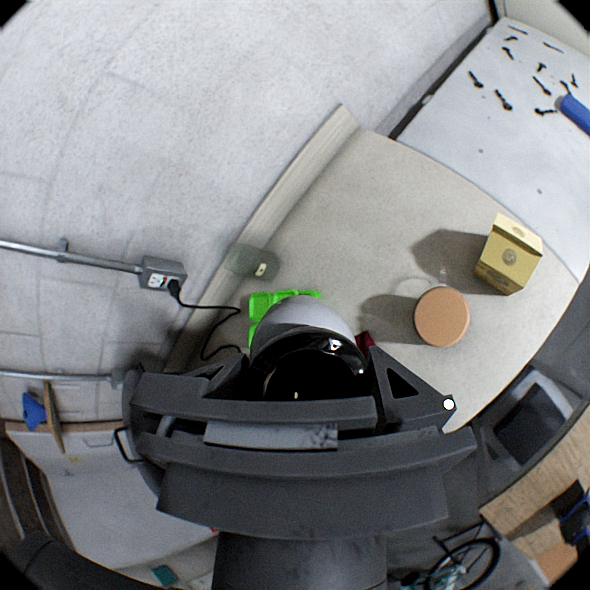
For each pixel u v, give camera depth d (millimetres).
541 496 172
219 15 184
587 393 200
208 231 520
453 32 319
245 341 643
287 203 578
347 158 520
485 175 347
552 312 234
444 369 352
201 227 501
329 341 102
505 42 207
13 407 350
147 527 899
